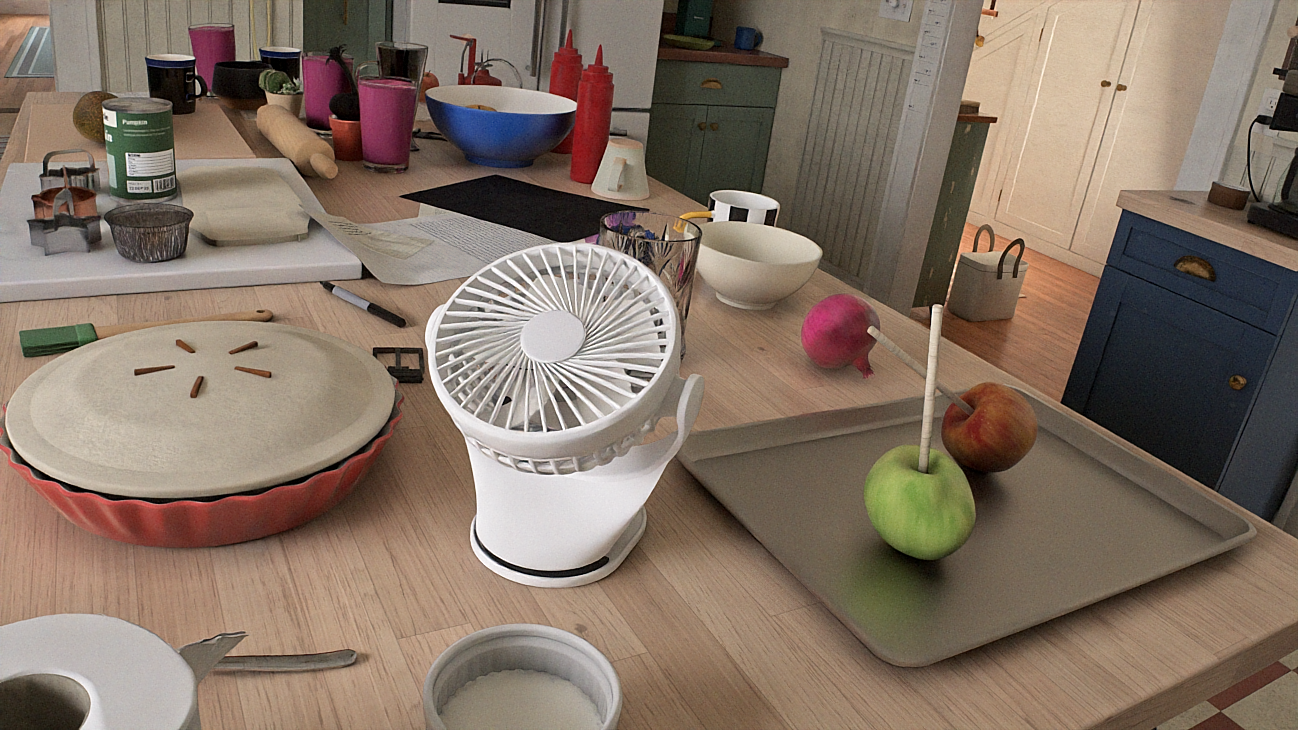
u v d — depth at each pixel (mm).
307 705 454
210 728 432
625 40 3293
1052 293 4452
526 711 442
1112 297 2228
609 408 516
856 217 3595
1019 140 5173
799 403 838
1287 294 1862
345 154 1425
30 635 338
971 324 3891
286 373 620
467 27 3013
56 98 1627
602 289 587
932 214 3425
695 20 3943
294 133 1339
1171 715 566
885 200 3421
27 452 525
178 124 1458
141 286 879
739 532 641
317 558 559
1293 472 2259
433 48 2990
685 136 3816
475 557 580
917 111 3242
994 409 721
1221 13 4103
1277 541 712
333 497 592
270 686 461
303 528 584
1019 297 4306
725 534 636
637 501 563
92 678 325
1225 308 1983
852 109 3549
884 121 3408
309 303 910
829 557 623
